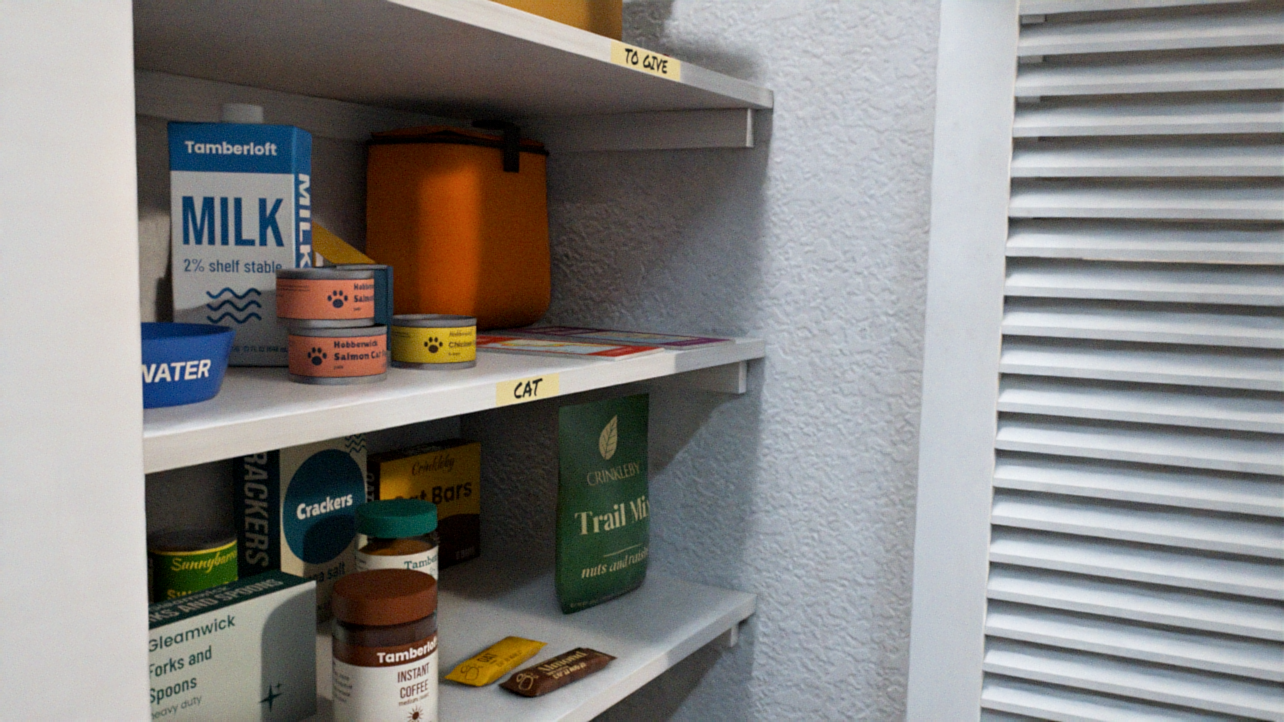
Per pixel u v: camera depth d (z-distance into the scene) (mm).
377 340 753
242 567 1049
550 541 1336
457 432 1391
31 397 212
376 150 1131
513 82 994
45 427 215
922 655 892
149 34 791
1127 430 831
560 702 907
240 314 817
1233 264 799
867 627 1138
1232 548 795
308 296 735
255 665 820
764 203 1159
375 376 754
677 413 1232
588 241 1274
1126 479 828
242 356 820
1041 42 821
